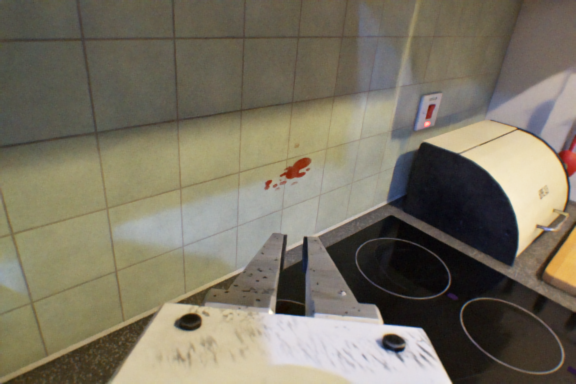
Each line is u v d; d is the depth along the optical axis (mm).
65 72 389
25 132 386
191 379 83
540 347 584
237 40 507
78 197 447
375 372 90
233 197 613
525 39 1077
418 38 786
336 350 97
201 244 607
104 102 426
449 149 829
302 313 608
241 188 617
